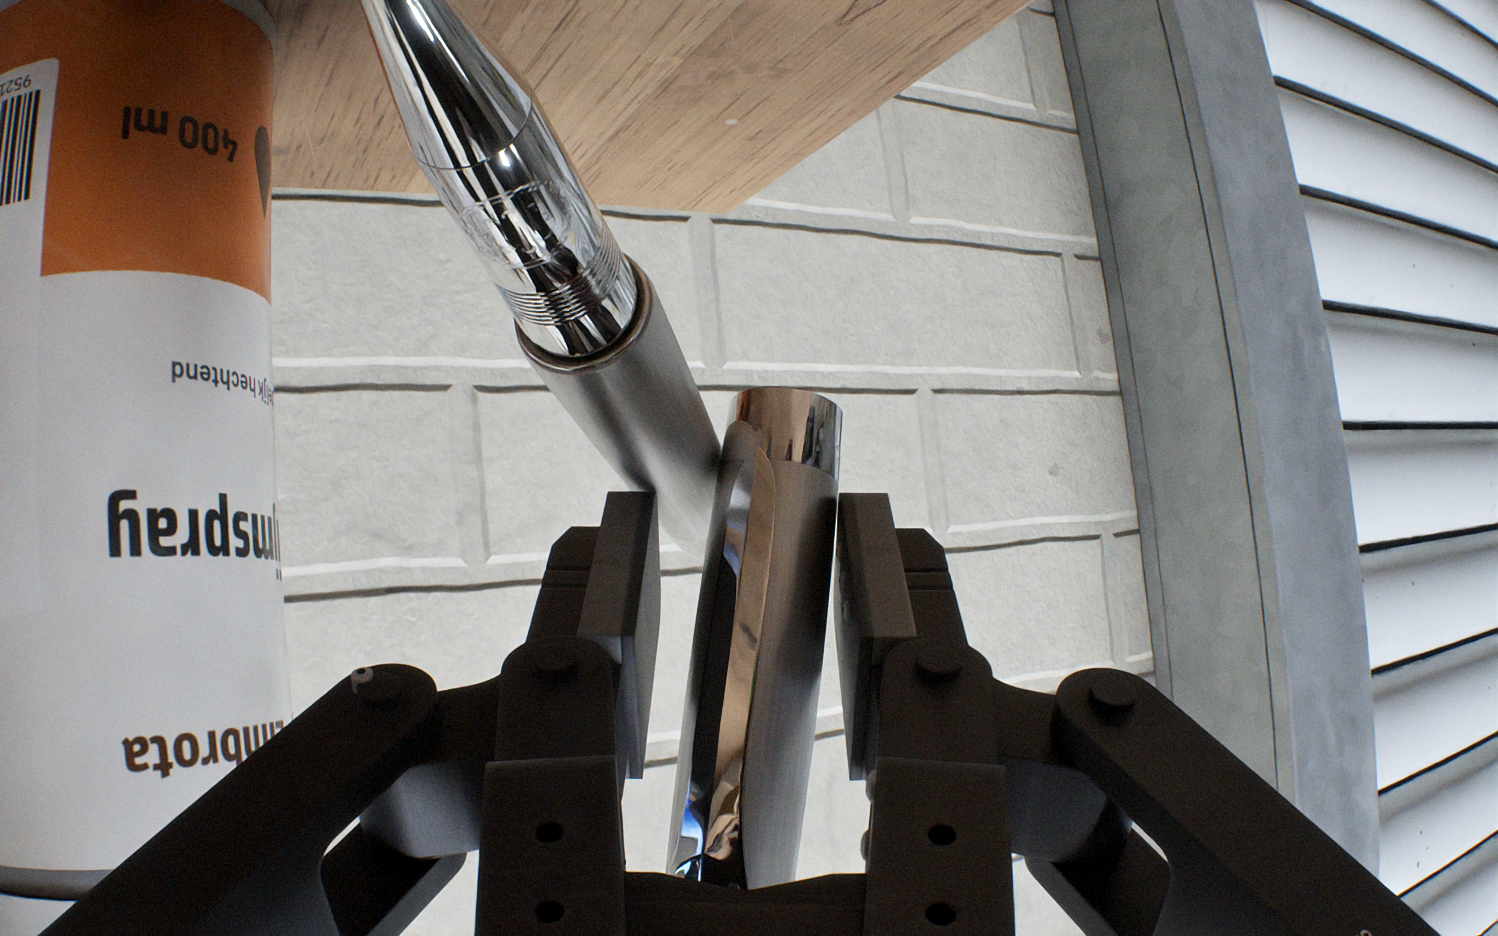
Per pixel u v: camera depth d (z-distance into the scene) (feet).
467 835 0.410
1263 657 1.748
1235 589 1.799
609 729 0.384
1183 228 1.867
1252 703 1.766
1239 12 1.936
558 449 1.504
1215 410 1.827
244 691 0.581
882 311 1.787
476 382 1.464
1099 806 0.391
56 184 0.542
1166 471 1.925
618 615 0.447
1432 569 2.189
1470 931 2.156
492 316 1.487
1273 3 2.223
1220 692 1.825
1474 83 2.824
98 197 0.550
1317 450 1.825
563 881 0.303
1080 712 0.389
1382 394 2.176
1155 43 1.886
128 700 0.526
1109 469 1.973
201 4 0.601
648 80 0.842
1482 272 2.513
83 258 0.543
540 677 0.407
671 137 0.953
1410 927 0.291
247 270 0.627
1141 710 0.389
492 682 0.431
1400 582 2.112
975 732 0.381
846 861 1.614
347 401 1.382
